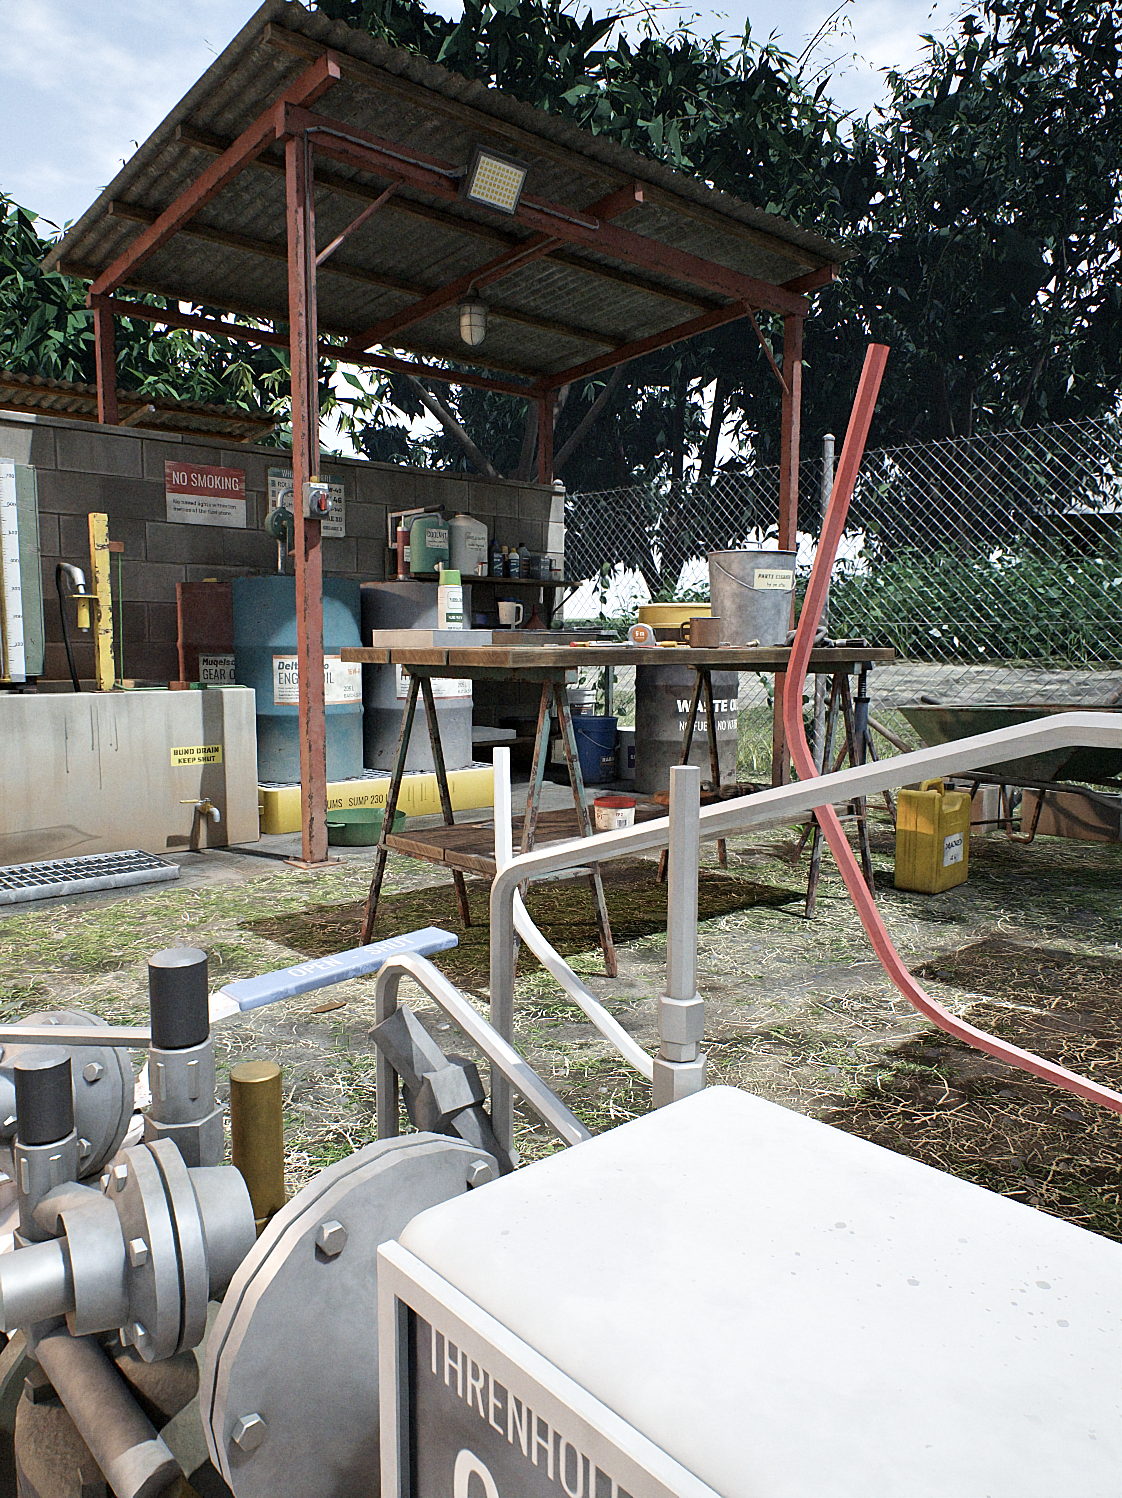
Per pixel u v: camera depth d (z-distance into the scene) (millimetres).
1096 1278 216
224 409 6521
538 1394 192
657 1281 214
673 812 308
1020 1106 1848
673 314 5943
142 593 5172
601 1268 219
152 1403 406
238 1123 448
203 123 3805
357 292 5441
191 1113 404
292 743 4466
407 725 2762
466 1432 216
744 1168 261
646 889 3450
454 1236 232
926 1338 197
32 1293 342
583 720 5915
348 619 4563
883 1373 188
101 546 3732
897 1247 227
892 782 300
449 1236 232
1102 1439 172
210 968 2604
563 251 5043
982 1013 2310
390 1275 229
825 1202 245
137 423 6676
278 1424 303
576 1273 217
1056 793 4421
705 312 5794
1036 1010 2330
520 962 2663
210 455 5340
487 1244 227
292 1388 304
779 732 5615
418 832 2768
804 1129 281
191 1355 417
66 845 3716
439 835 2726
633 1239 229
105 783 3788
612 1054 2073
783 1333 198
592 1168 260
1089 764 3648
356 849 4065
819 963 2664
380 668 4882
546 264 5214
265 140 3696
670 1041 313
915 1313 205
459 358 6396
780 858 3952
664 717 5477
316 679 3715
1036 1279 216
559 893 3391
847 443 364
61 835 3702
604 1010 446
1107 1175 1609
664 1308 206
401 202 4420
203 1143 406
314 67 3390
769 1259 222
